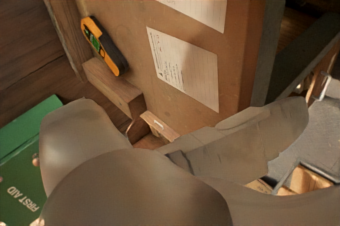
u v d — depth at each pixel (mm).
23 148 608
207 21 294
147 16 383
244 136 107
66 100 784
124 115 1017
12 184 630
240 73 305
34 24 594
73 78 763
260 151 110
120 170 58
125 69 542
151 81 507
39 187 708
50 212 56
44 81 696
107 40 525
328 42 617
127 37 475
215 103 381
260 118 117
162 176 53
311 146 1460
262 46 346
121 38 498
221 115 388
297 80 551
